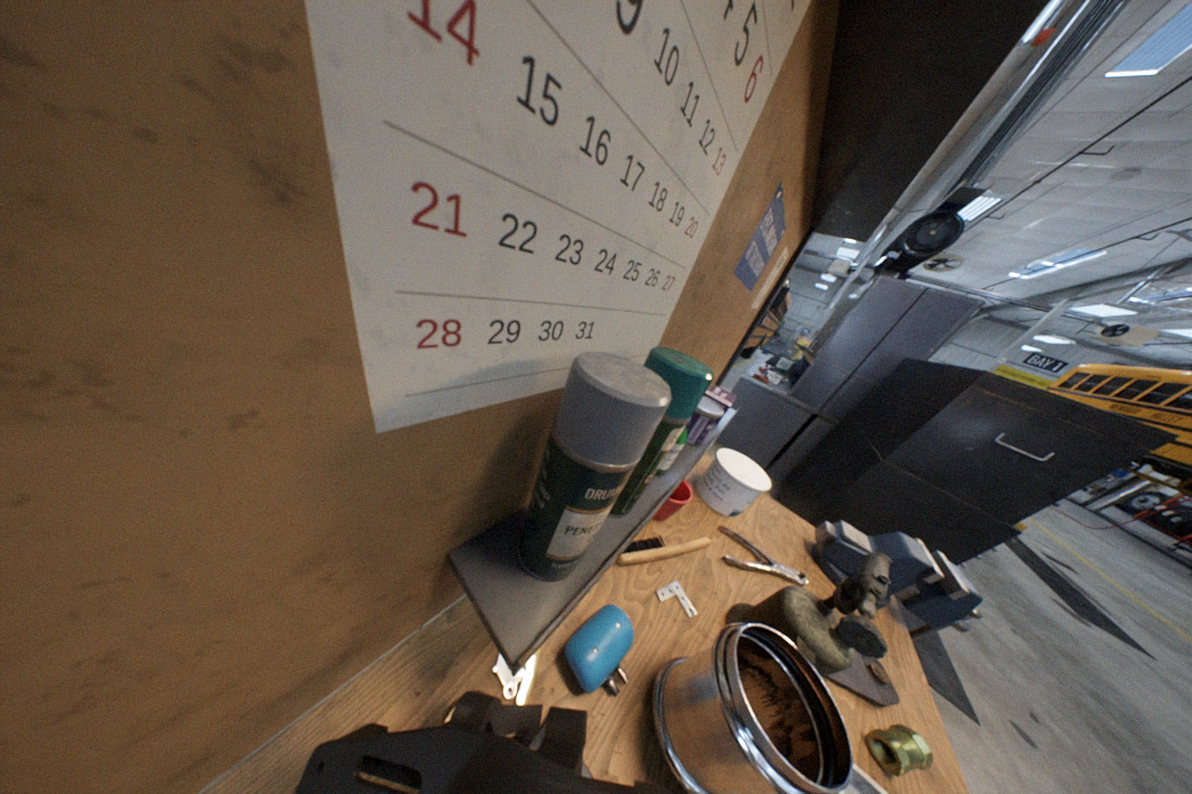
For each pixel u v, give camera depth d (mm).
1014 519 976
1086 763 1131
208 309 64
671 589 475
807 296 17829
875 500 1245
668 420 231
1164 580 3700
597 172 125
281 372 81
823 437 2302
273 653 139
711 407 500
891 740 335
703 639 419
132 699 98
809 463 2031
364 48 59
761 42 153
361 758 93
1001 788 965
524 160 99
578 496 163
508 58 78
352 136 65
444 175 84
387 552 164
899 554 537
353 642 190
